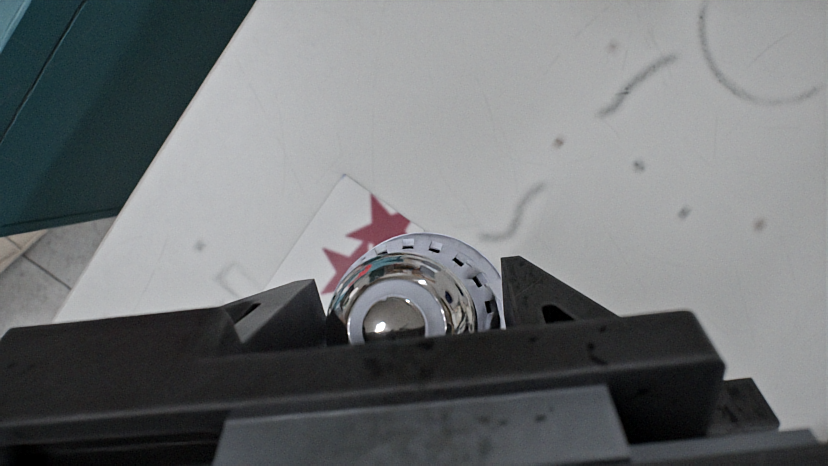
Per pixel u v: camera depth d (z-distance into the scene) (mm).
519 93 271
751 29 265
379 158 276
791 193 274
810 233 276
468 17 268
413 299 85
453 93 272
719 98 269
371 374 57
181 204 281
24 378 64
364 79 272
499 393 56
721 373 54
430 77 271
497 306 129
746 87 269
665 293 281
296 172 278
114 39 333
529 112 272
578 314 95
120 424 58
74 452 66
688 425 59
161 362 63
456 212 278
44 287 1115
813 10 264
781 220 276
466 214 278
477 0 267
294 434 55
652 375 54
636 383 55
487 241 280
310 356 61
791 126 270
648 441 61
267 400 56
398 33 269
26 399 61
